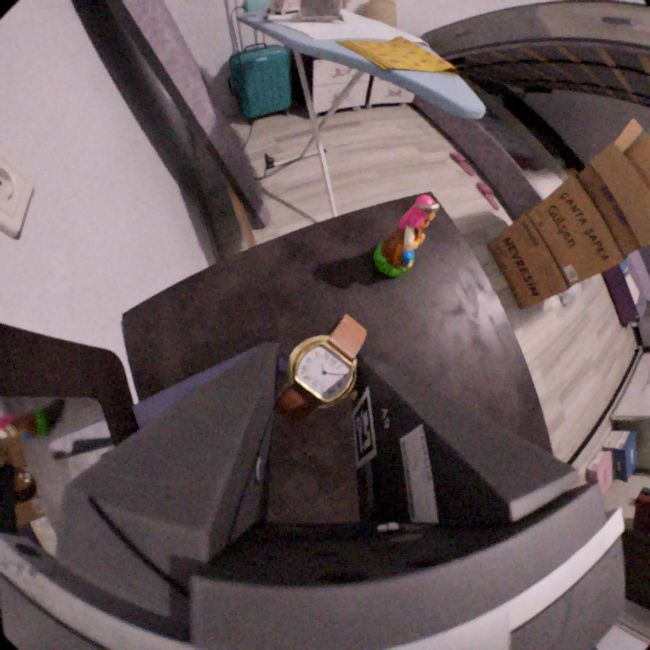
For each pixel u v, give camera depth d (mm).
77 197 192
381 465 63
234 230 1151
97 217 239
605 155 387
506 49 577
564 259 789
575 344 1151
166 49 250
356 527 51
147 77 505
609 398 1087
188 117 464
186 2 407
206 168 1243
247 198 913
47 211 136
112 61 228
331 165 1284
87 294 199
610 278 1230
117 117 300
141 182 418
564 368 1108
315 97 1181
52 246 146
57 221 154
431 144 1409
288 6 366
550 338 1142
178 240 603
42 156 113
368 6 699
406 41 306
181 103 411
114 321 242
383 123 1427
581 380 1100
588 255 658
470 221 1265
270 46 864
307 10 319
